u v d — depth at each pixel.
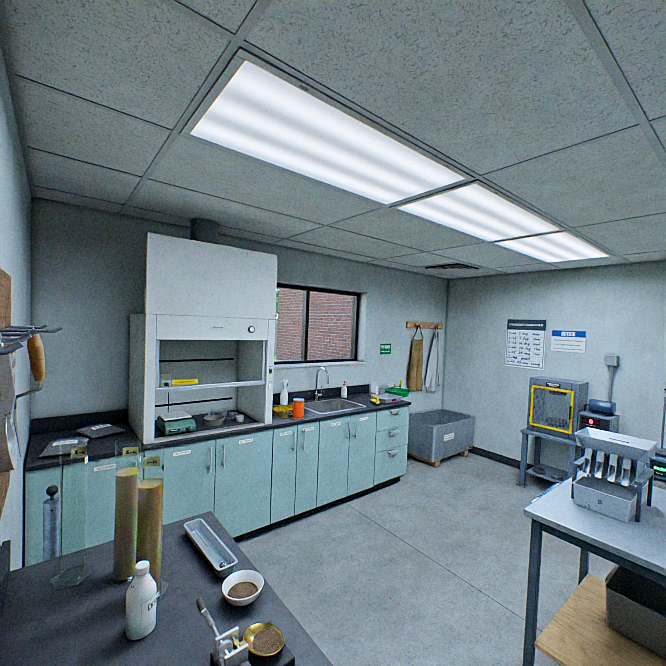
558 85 1.045
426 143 1.404
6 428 0.479
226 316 2.478
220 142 1.446
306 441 2.941
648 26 0.834
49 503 1.435
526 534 2.945
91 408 2.507
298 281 3.539
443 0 0.789
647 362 3.423
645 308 3.438
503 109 1.169
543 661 1.813
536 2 0.785
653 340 3.390
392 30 0.875
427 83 1.059
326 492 3.108
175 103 1.208
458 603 2.174
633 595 1.936
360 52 0.949
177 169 1.743
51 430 2.355
